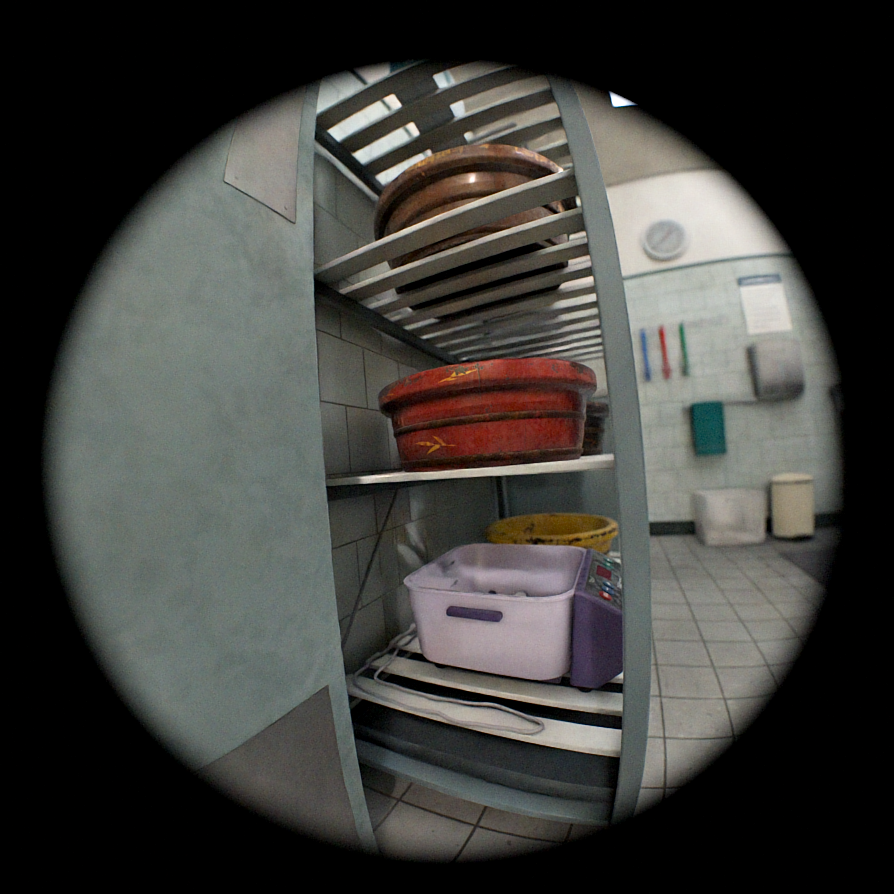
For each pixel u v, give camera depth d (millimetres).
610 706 514
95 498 214
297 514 381
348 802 388
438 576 816
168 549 259
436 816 518
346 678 662
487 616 574
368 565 802
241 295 332
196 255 289
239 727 288
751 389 2047
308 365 410
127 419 238
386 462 895
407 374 1022
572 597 566
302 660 365
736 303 2057
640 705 374
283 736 327
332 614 413
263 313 356
